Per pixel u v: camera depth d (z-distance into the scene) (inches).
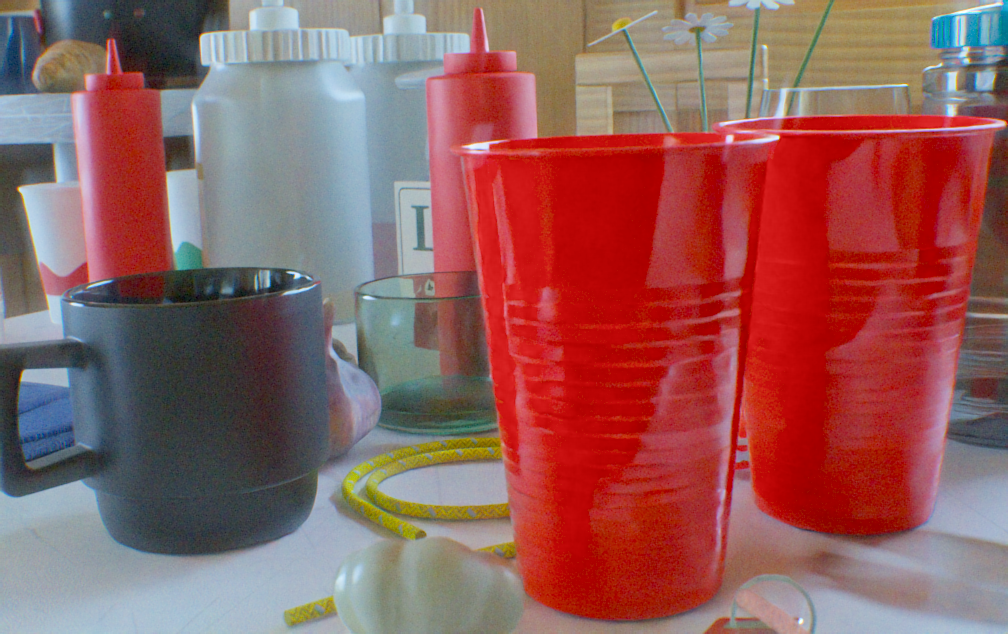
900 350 16.36
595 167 13.25
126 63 50.65
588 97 35.90
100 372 16.82
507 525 18.14
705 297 13.84
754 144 13.63
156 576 16.70
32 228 35.71
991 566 15.99
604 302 13.64
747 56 33.12
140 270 33.28
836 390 16.59
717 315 14.01
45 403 24.96
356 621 12.95
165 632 14.93
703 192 13.49
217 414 16.74
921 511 17.32
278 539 17.92
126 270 33.17
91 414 17.09
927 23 49.19
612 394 13.91
